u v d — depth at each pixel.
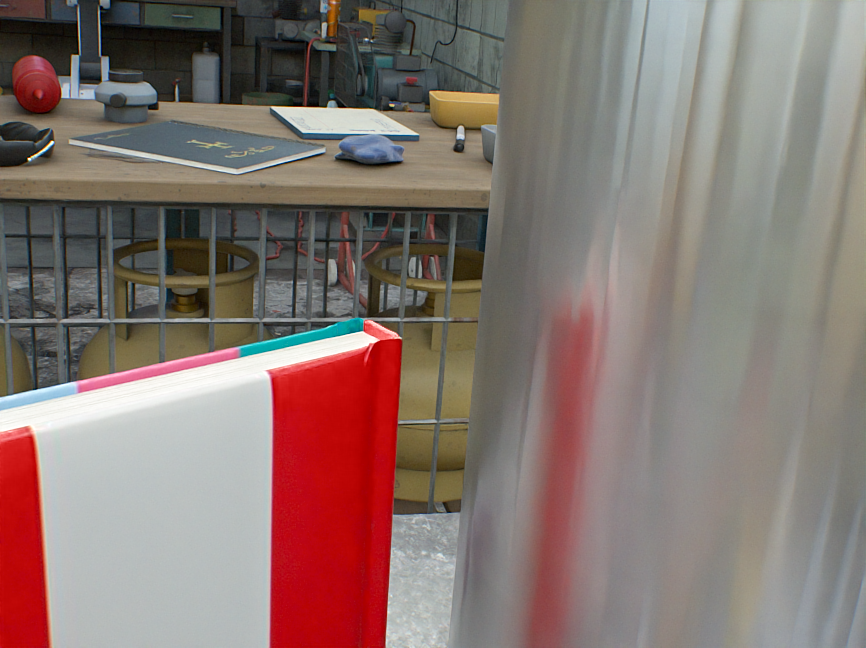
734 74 0.307
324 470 0.366
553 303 0.369
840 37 0.293
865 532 0.333
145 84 1.328
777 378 0.325
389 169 1.164
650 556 0.359
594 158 0.344
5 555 0.296
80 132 1.240
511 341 0.396
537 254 0.374
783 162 0.307
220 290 1.273
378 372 0.374
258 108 1.521
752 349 0.325
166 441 0.320
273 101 5.907
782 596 0.344
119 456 0.311
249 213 4.883
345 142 1.157
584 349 0.360
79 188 1.014
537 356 0.380
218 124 1.365
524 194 0.380
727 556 0.346
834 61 0.295
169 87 6.854
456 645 0.468
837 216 0.306
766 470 0.334
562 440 0.375
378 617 0.410
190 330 1.305
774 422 0.329
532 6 0.367
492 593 0.424
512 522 0.405
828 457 0.327
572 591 0.383
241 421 0.336
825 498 0.332
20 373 1.294
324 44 5.084
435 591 0.593
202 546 0.340
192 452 0.327
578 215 0.353
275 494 0.354
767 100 0.305
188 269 1.421
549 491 0.384
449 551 0.634
